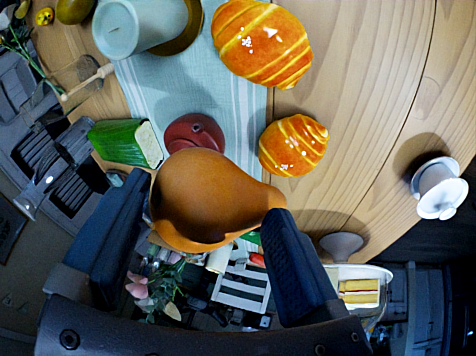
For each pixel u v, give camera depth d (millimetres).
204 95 251
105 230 54
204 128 232
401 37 105
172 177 94
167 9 126
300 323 69
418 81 129
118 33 118
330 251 442
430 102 137
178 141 238
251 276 1285
